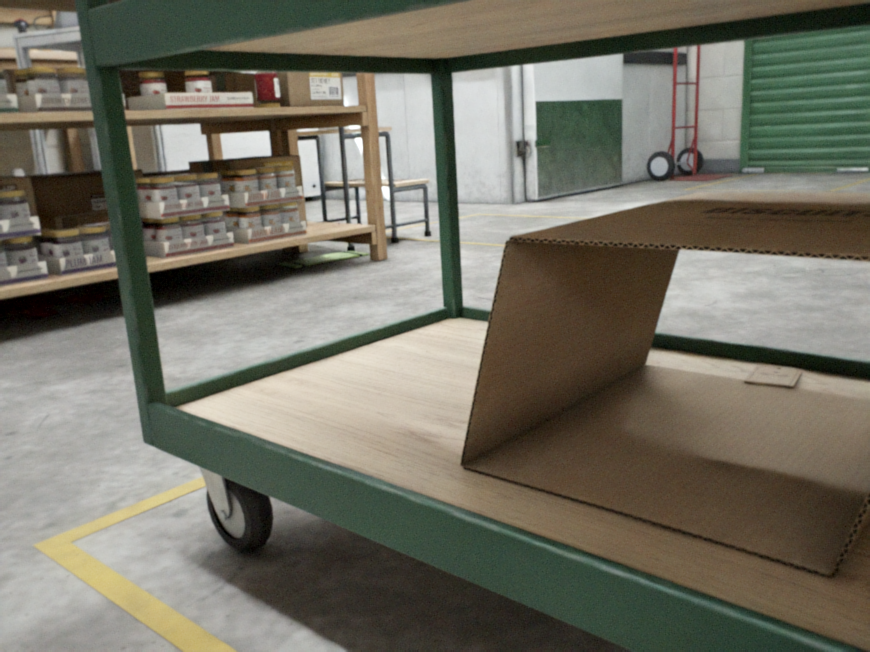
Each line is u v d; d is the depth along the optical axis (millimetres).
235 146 4860
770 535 560
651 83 5523
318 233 2626
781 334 1639
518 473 679
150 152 4517
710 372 925
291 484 719
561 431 766
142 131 4525
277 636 746
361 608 782
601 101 4899
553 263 684
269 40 826
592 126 4857
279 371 1017
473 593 796
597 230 620
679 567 533
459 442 762
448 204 1205
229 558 888
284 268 2778
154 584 845
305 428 820
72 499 1059
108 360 1725
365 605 786
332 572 848
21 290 1924
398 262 2772
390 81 4900
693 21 871
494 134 4472
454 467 707
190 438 823
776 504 602
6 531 981
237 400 919
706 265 2411
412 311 2025
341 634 744
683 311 1872
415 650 715
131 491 1073
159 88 2273
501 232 3380
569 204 4324
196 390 929
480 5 661
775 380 867
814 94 5312
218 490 879
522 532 553
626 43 978
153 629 767
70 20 3492
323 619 768
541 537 545
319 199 5533
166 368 1641
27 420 1375
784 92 5432
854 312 1779
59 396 1497
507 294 646
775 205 717
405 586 815
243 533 873
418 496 616
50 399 1482
